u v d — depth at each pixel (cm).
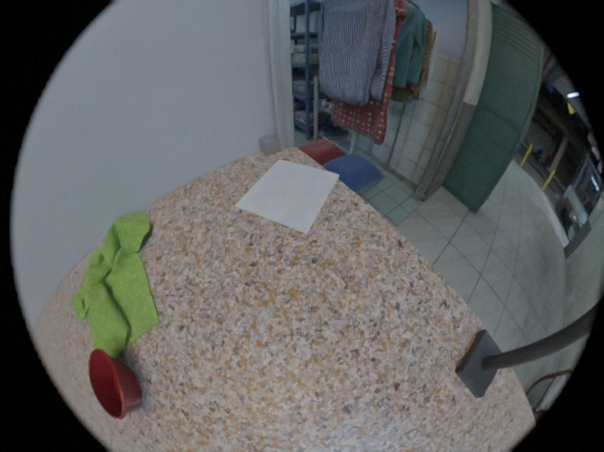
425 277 17.5
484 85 69.8
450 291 16.2
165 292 16.1
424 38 50.2
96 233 18.3
